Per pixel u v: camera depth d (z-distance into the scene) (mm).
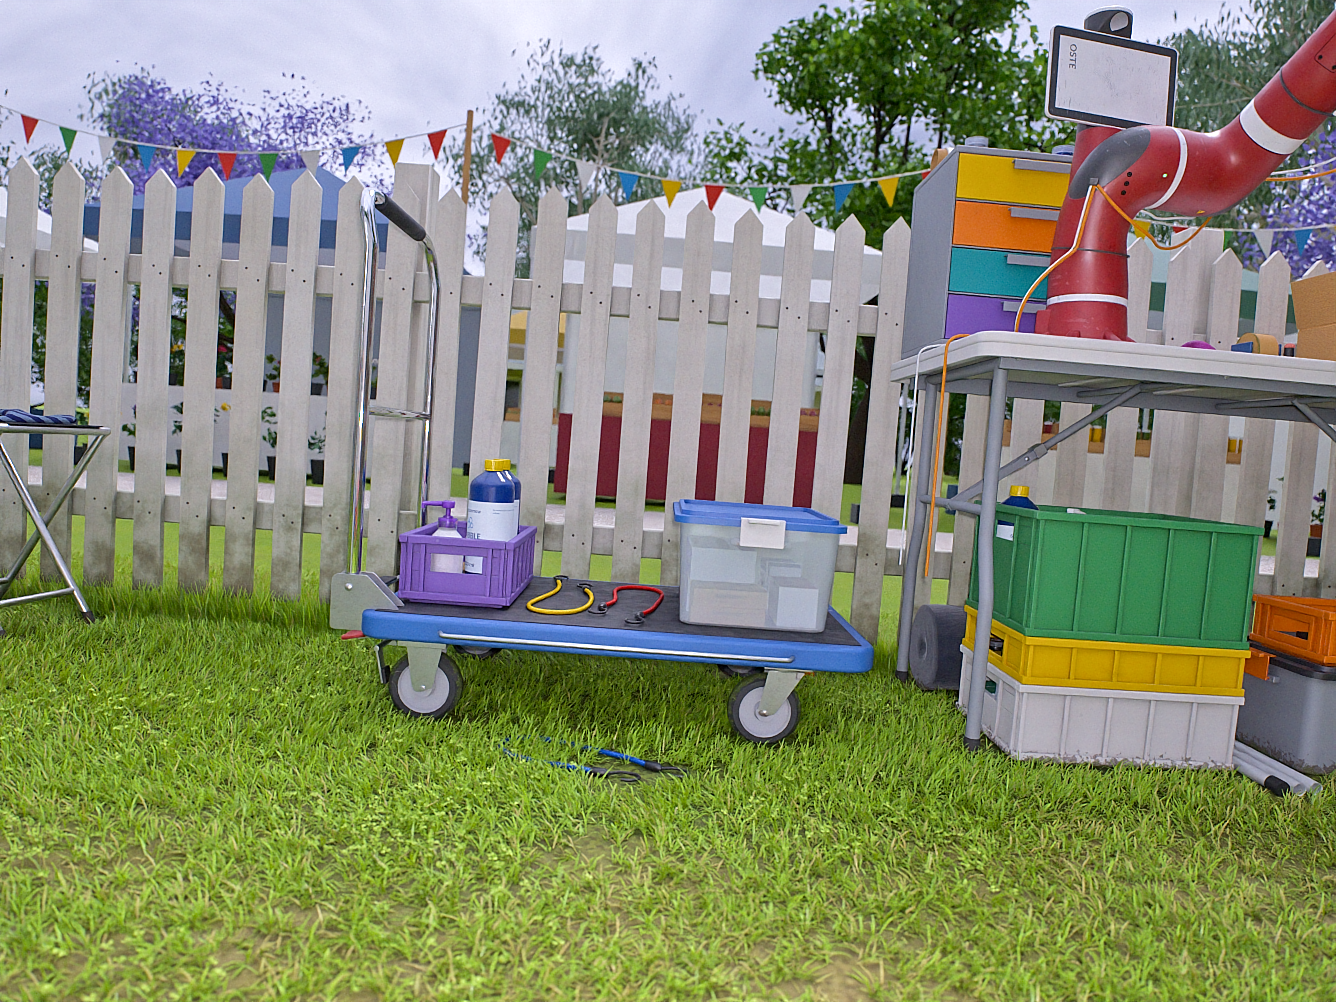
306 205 2007
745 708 1441
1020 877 1030
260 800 1066
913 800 1226
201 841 966
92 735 1214
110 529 2048
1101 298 1454
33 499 2061
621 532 2057
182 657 1617
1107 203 1415
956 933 895
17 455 2036
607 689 1650
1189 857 1078
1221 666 1433
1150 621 1427
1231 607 1426
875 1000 772
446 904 882
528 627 1387
